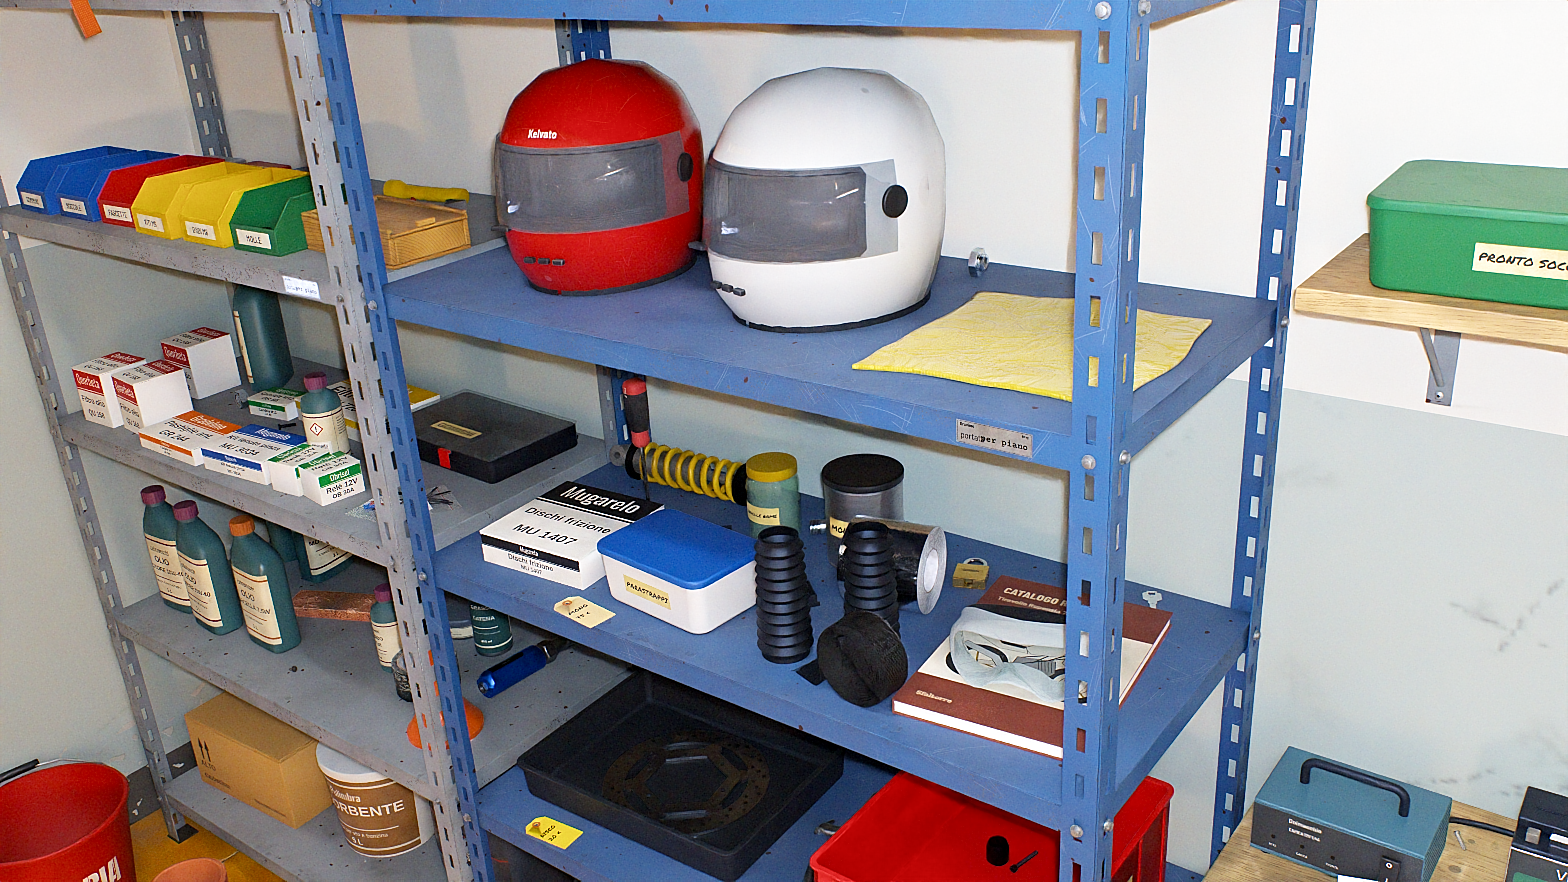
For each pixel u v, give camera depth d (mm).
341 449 2116
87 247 2098
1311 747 1605
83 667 2667
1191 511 1593
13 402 2462
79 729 2685
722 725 2110
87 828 2620
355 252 1694
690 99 1838
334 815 2611
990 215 1619
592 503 1856
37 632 2580
